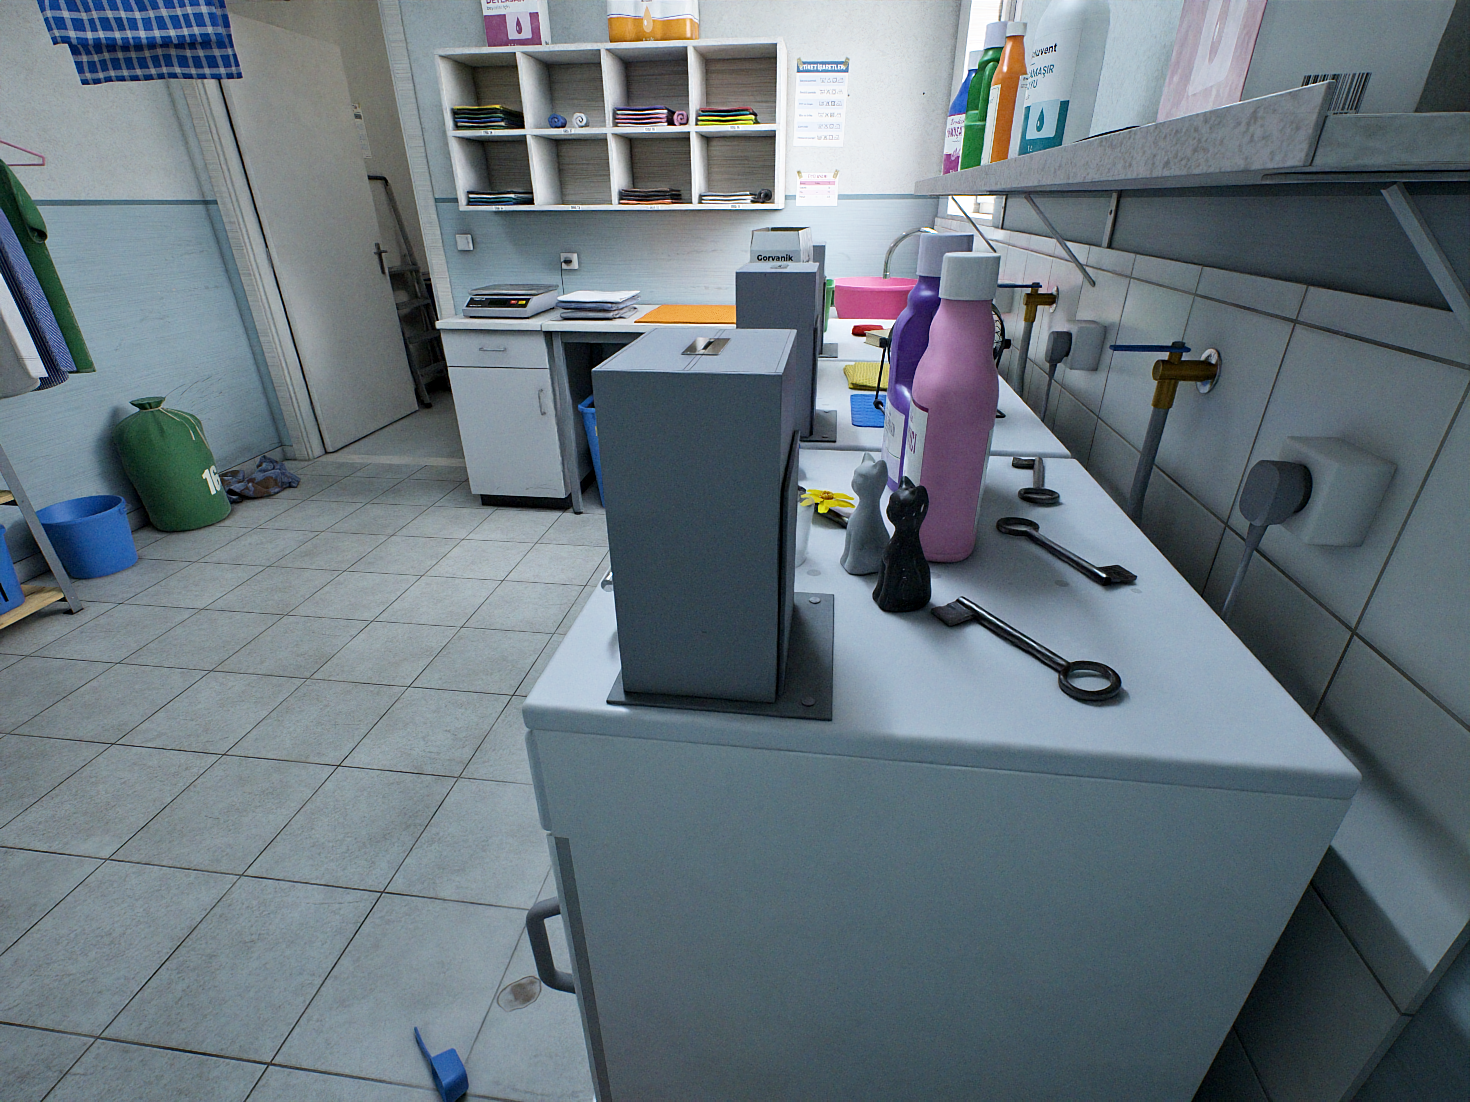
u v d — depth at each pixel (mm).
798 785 493
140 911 1432
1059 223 1327
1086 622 586
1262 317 670
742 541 434
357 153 4119
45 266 2261
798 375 997
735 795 505
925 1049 614
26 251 2227
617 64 2778
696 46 2597
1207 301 770
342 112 3978
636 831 536
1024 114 1016
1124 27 1064
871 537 648
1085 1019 567
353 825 1626
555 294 3169
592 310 2876
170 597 2576
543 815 542
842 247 3095
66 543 2616
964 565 679
